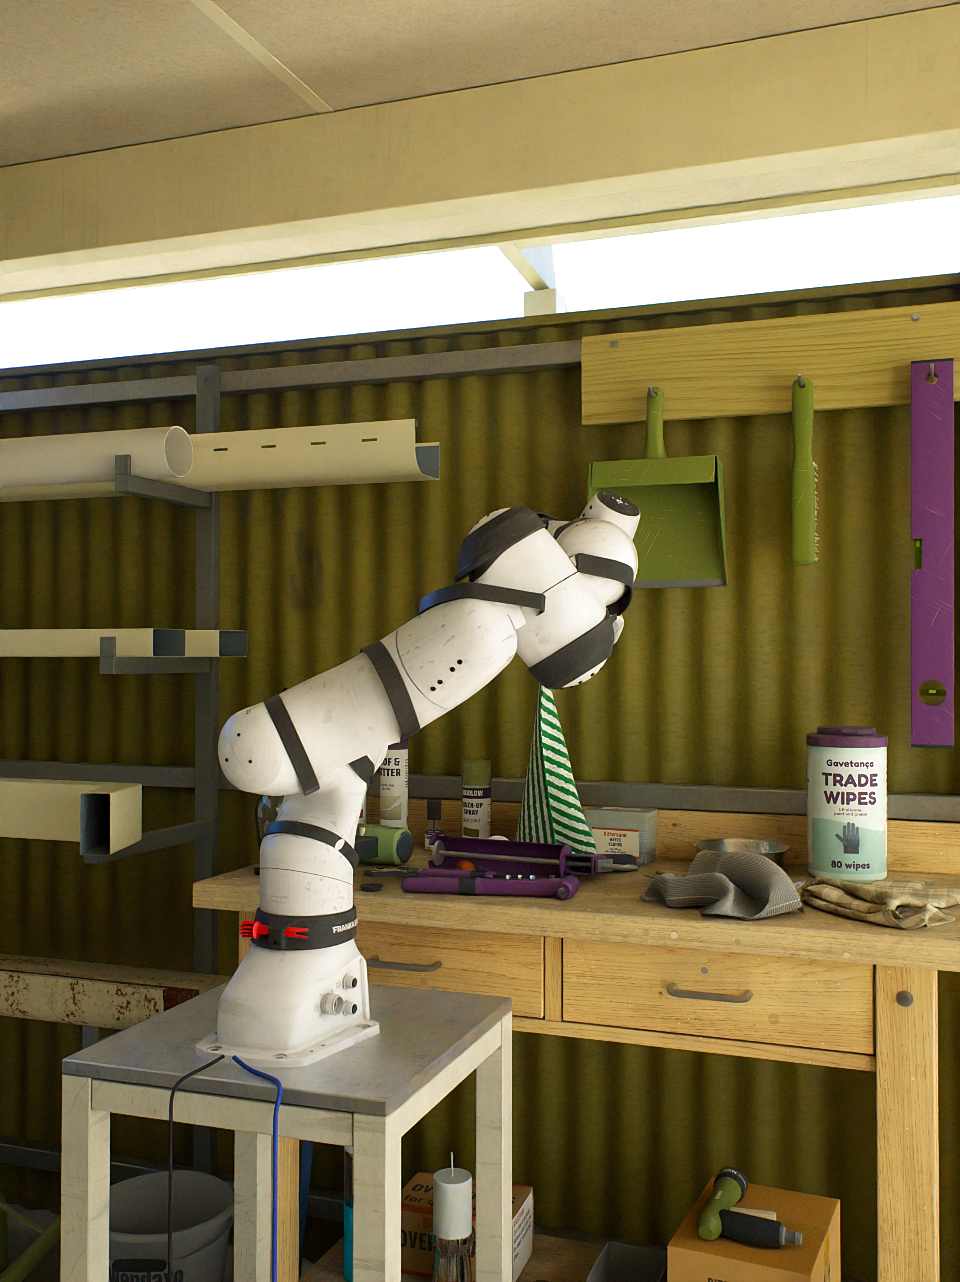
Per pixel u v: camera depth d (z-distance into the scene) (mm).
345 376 2355
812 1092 2093
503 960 1763
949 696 1913
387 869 1878
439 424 2345
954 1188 2010
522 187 2216
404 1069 1324
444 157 2269
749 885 1659
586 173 2175
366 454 2176
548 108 2200
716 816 2082
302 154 2372
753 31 2057
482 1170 1579
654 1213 2187
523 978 1752
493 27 2043
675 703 2179
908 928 1559
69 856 2628
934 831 1962
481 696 2314
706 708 2154
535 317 2255
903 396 1985
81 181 2550
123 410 2584
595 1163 2225
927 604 1925
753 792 2081
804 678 2098
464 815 2152
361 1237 1238
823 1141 2093
